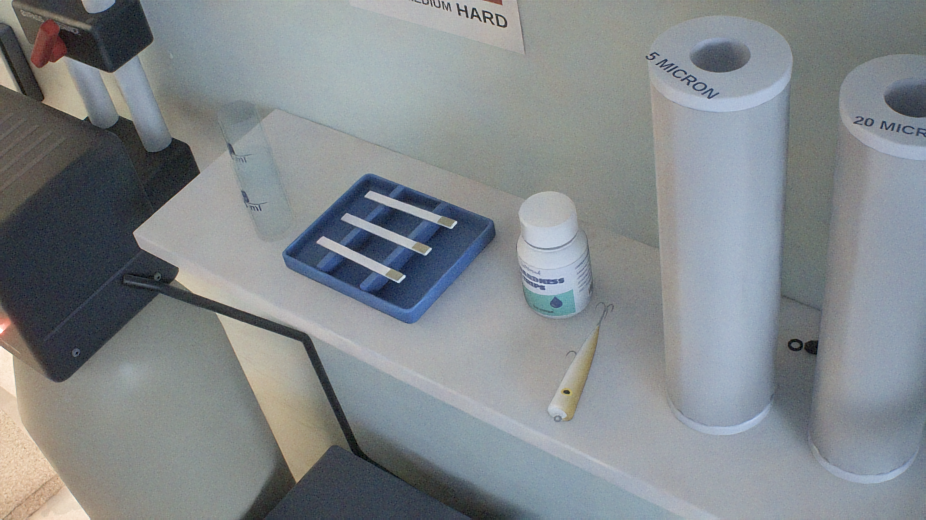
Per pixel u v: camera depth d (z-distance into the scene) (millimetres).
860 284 527
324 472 1228
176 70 1034
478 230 820
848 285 536
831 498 628
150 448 1087
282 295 810
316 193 882
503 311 767
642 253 784
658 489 652
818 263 699
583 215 813
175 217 889
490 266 798
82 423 1063
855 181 491
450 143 853
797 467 646
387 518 1175
